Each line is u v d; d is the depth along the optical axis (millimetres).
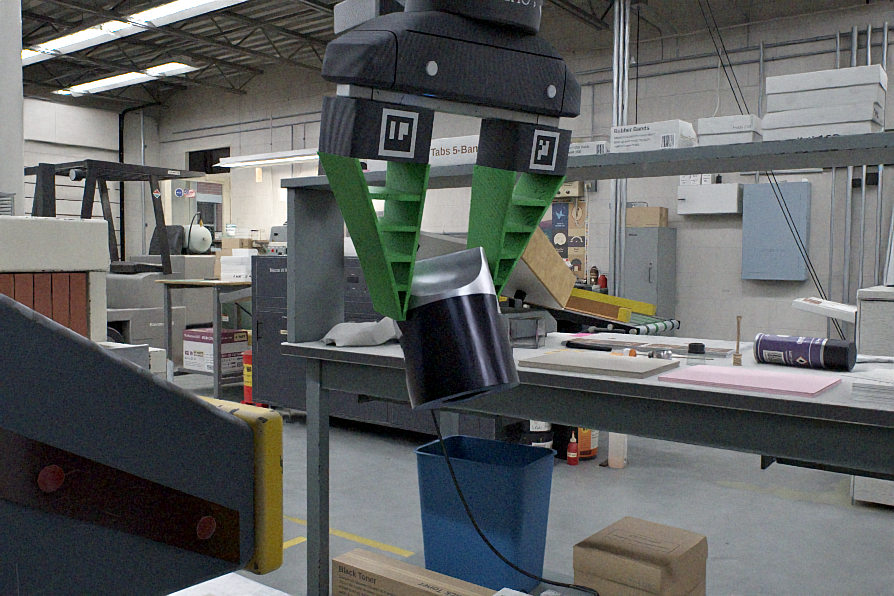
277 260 5164
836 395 1350
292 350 2064
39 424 273
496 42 324
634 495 3706
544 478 2171
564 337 2284
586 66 6678
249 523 350
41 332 272
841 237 5550
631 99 6448
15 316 265
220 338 5939
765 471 4138
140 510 304
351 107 296
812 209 5656
